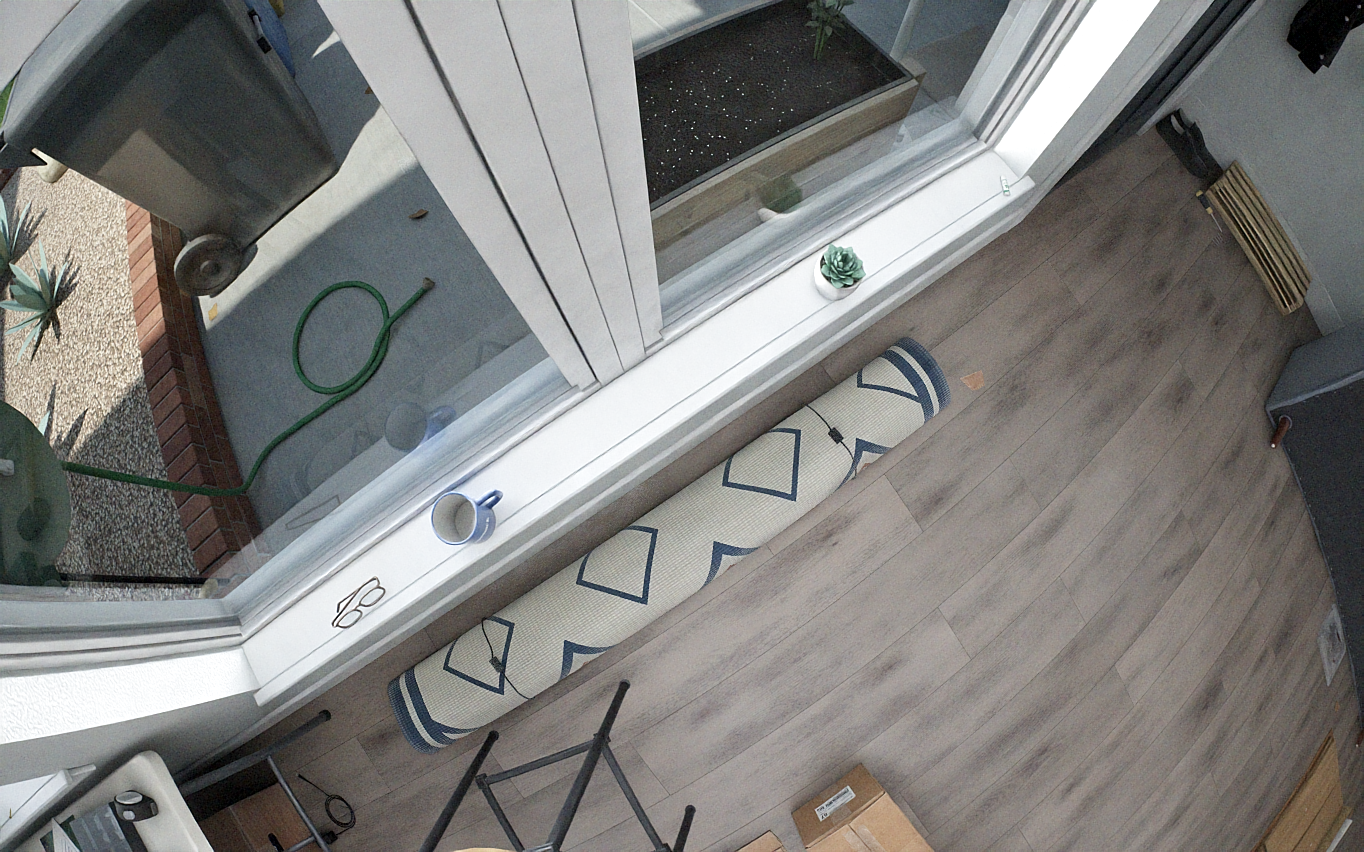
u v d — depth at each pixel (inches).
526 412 36.09
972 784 49.42
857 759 50.50
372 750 50.41
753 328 39.96
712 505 52.07
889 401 53.04
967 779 49.57
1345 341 45.19
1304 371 51.97
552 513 45.53
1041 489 55.82
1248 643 50.81
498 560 49.13
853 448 52.14
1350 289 50.87
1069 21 27.38
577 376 35.35
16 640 13.62
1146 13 22.68
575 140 16.71
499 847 48.45
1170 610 52.47
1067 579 53.75
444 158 14.29
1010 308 60.05
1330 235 50.90
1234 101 56.52
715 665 52.73
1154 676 50.88
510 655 48.72
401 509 34.84
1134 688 50.74
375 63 10.23
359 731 50.81
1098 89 31.60
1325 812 41.02
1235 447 56.43
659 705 51.94
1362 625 44.78
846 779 48.96
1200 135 63.37
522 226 19.00
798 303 40.34
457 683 48.24
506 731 51.26
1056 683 51.41
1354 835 38.99
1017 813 48.34
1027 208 56.23
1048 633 52.61
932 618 53.34
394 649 52.81
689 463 56.70
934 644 52.79
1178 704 49.87
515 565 53.61
